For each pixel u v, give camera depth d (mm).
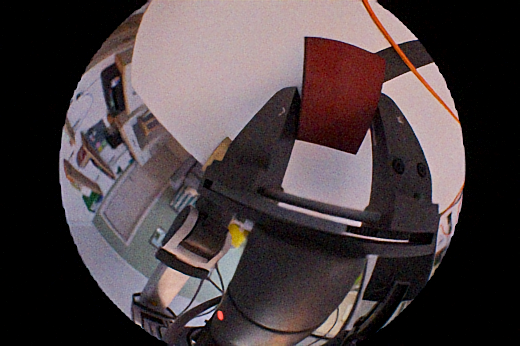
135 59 105
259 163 64
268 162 62
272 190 61
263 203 55
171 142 1900
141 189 1563
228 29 71
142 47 81
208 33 76
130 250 938
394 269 50
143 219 1375
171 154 2161
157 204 1660
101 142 561
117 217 1025
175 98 171
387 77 50
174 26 60
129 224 1170
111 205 996
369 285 67
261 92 122
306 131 83
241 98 136
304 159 165
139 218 1362
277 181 74
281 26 60
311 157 158
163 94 172
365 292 62
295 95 79
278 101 79
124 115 587
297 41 69
